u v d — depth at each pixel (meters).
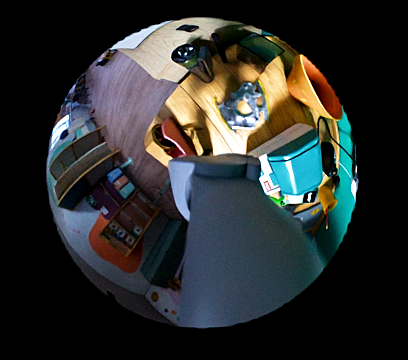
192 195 0.069
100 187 1.669
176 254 1.844
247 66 0.122
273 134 0.203
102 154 1.336
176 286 1.052
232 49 0.098
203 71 0.118
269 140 0.207
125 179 2.120
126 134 1.381
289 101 0.134
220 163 0.067
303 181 0.133
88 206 1.219
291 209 0.293
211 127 0.254
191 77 0.180
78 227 0.724
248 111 0.196
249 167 0.065
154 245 2.156
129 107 1.031
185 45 0.053
